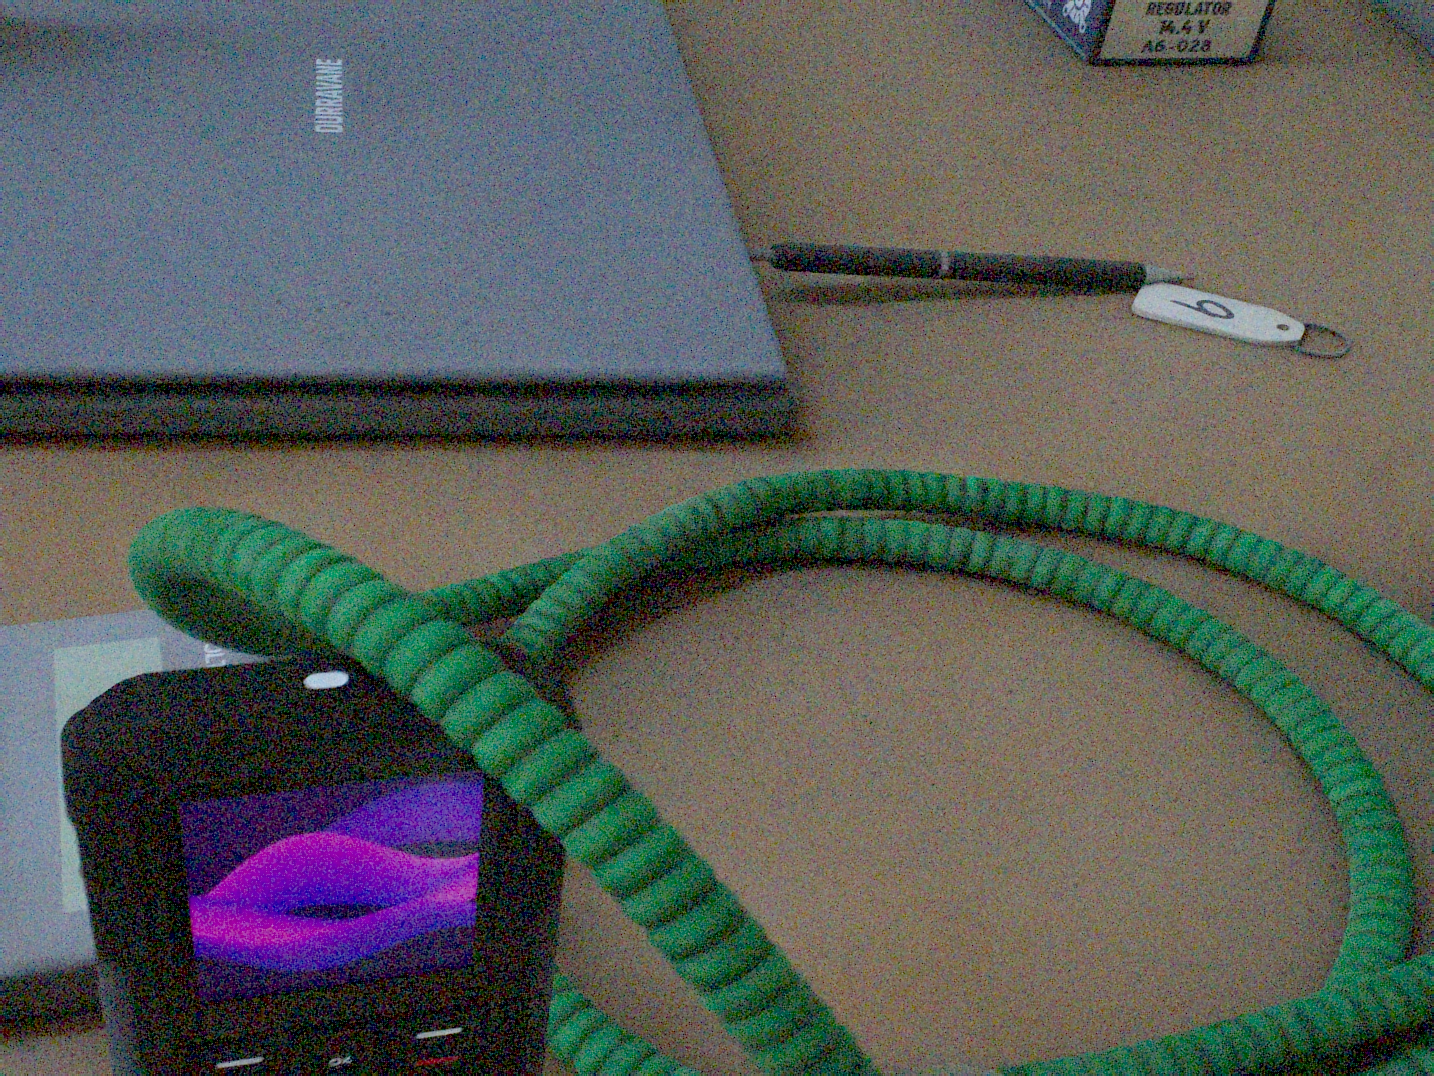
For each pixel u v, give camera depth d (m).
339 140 0.582
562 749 0.232
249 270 0.516
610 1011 0.360
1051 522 0.491
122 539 0.459
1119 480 0.518
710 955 0.232
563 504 0.486
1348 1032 0.347
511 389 0.499
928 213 0.633
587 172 0.581
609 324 0.511
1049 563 0.468
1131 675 0.453
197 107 0.591
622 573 0.441
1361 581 0.492
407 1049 0.296
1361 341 0.592
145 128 0.576
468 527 0.475
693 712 0.428
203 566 0.265
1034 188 0.656
